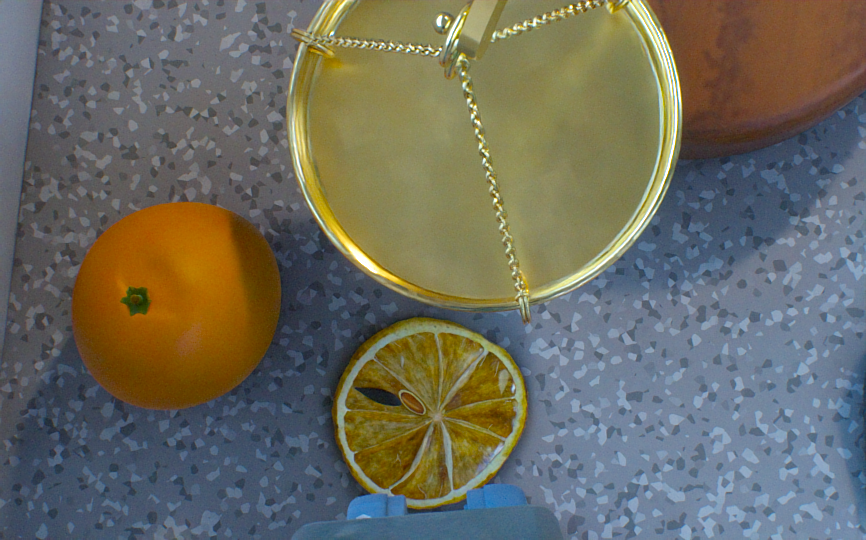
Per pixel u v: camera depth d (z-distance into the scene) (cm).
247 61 37.8
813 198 36.6
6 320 37.8
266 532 37.2
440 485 36.7
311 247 37.4
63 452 37.6
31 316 37.9
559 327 36.9
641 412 36.7
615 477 36.7
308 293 37.4
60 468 37.6
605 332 36.8
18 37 36.6
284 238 37.5
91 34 38.1
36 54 38.0
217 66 37.8
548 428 36.8
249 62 37.8
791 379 36.5
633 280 36.8
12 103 36.7
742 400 36.5
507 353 36.6
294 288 37.4
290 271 37.4
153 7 38.0
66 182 37.9
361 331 37.3
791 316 36.5
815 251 36.6
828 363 36.4
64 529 37.6
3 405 37.8
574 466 36.7
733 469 36.5
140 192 37.8
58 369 37.7
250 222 37.6
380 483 36.7
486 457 36.6
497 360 36.7
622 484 36.6
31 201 38.0
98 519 37.5
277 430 37.3
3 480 37.7
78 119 38.0
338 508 37.1
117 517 37.5
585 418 36.8
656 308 36.8
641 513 36.6
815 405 36.4
